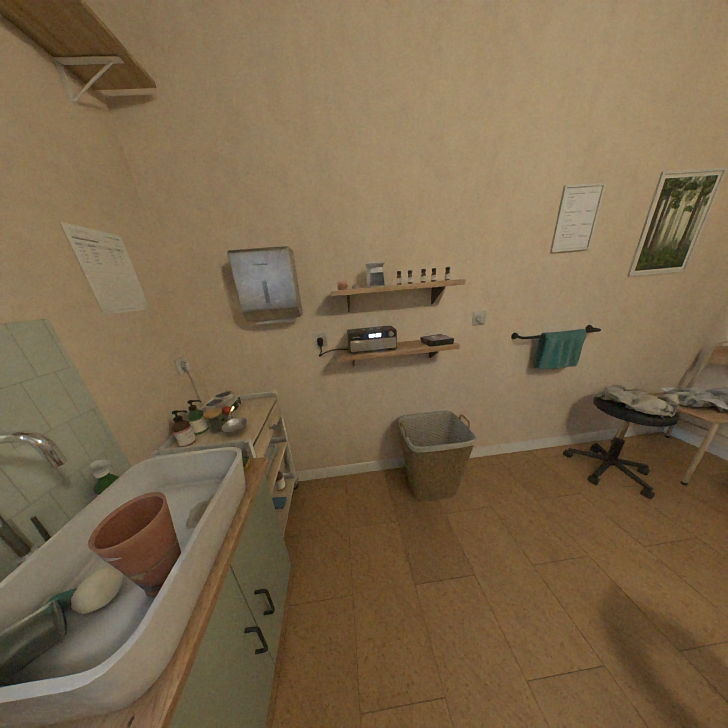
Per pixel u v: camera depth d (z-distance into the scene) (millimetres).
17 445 548
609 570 1021
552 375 1531
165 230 1052
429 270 1222
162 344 1039
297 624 940
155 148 950
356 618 943
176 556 475
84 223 761
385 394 1464
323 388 1409
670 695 718
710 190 1205
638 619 875
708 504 1254
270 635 772
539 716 702
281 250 1010
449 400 1526
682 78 1030
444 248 1190
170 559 459
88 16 627
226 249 1101
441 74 951
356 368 1382
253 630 617
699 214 1243
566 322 1403
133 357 887
